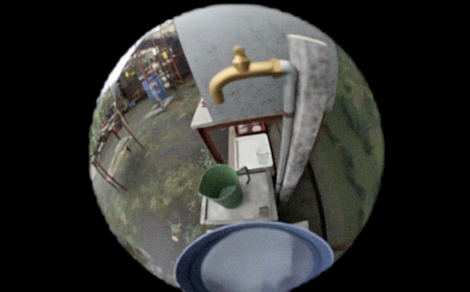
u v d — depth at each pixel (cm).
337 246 32.3
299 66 14.3
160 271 54.7
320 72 13.0
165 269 58.5
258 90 35.3
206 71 30.1
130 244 70.9
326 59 10.9
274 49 24.8
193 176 116.6
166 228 87.4
